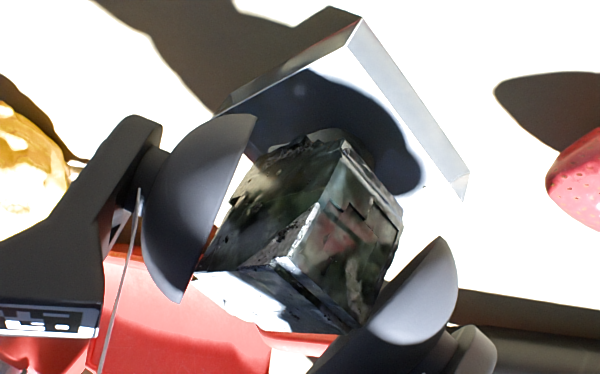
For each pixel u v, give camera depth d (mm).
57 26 141
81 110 174
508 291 153
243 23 113
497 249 139
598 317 144
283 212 85
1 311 60
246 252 84
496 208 126
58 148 196
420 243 153
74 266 61
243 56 121
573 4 79
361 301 84
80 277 61
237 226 95
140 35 130
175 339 257
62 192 193
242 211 98
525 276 144
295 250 75
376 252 89
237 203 104
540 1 81
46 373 463
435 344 83
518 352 147
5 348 456
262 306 91
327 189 82
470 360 78
